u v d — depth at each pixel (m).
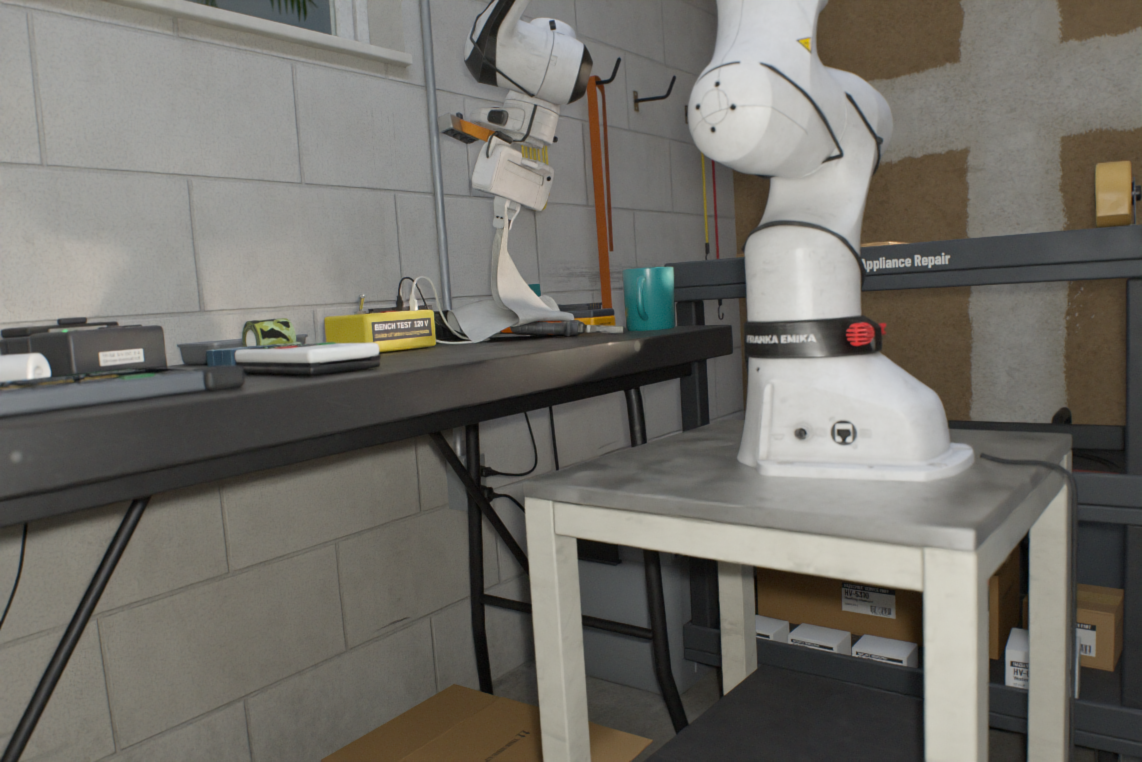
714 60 0.765
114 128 1.174
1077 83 2.093
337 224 1.481
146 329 0.943
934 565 0.599
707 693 1.699
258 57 1.352
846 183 0.816
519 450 1.874
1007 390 2.278
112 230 1.175
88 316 1.151
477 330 1.299
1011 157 2.204
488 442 1.794
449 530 1.706
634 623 1.707
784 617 1.691
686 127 2.444
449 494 1.698
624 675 1.748
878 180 2.415
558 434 1.984
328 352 0.802
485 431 1.787
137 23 1.196
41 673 1.104
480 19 1.186
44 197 1.103
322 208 1.455
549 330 1.277
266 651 1.376
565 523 0.813
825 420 0.785
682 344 1.204
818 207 0.819
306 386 0.710
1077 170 2.117
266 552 1.375
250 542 1.352
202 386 0.701
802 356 0.796
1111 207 1.285
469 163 1.740
